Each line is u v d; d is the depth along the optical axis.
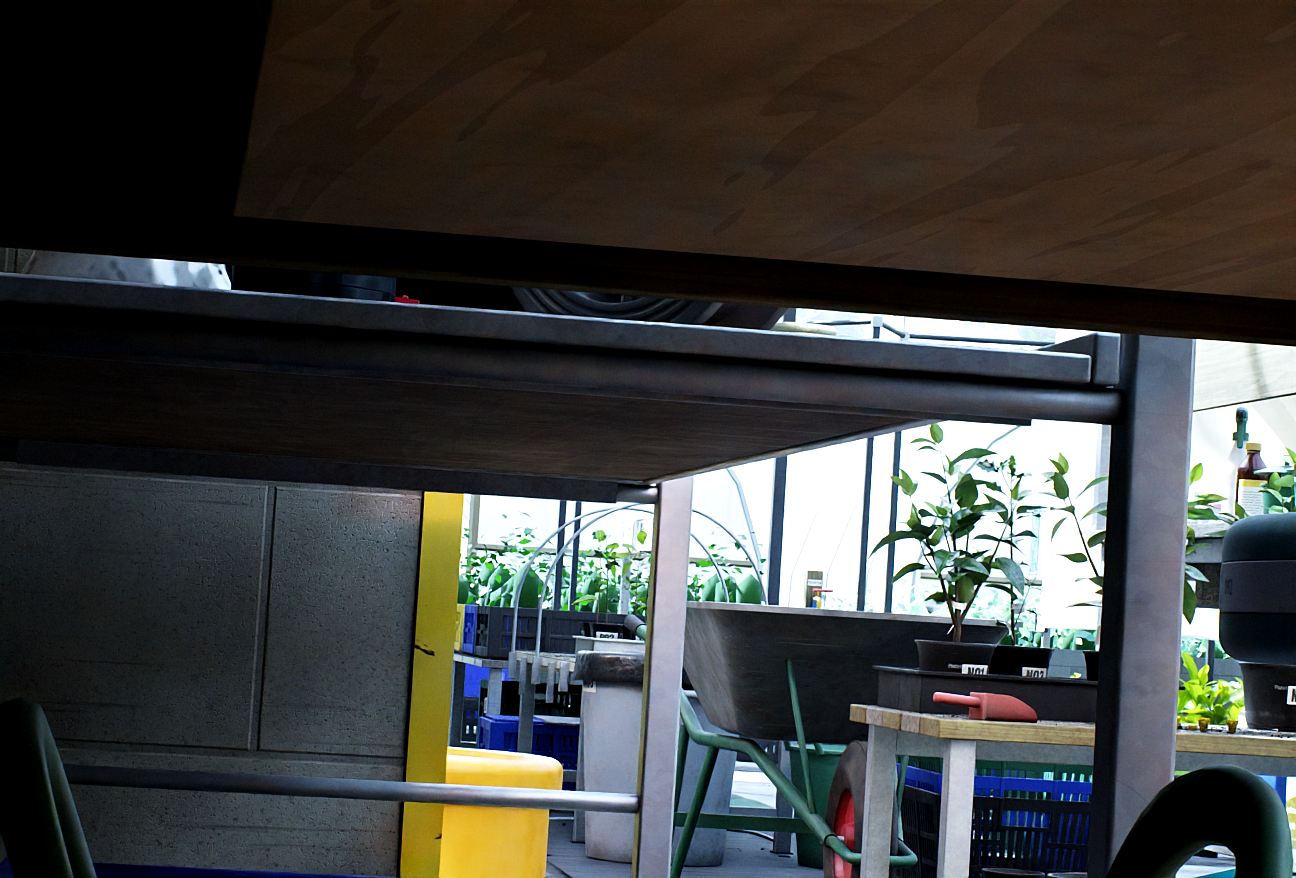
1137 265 1.041
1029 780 6.757
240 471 2.519
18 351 1.271
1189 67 0.682
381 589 2.650
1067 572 10.180
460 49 0.715
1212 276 1.059
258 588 2.634
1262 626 1.661
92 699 2.609
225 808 2.621
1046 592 10.150
